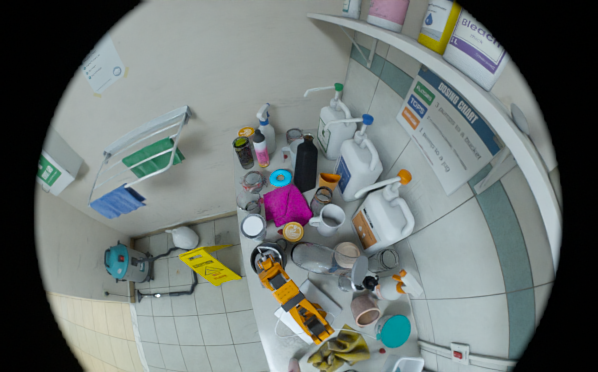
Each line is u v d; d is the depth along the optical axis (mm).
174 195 1129
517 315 121
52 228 381
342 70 622
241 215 710
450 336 332
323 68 604
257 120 806
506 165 163
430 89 289
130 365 856
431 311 442
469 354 228
